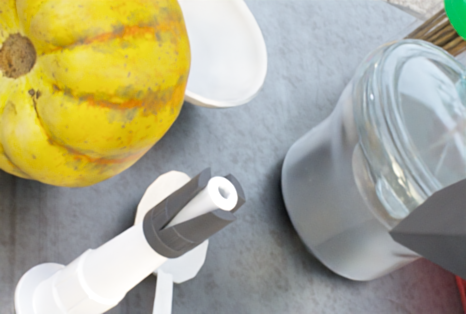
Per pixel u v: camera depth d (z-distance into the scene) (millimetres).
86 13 303
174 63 325
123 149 324
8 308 336
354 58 561
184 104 447
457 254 110
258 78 447
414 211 130
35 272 347
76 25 302
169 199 286
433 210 124
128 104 314
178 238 285
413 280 496
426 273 507
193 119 446
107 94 308
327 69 537
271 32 519
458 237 106
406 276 494
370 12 599
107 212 387
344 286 459
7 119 317
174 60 325
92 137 312
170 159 424
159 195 403
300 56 526
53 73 307
